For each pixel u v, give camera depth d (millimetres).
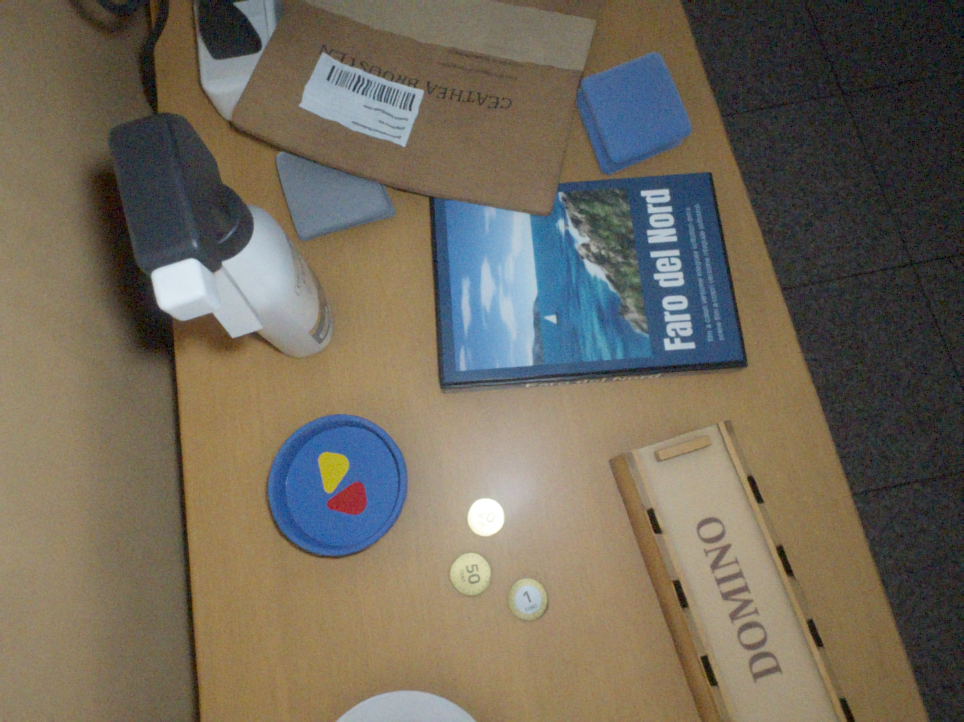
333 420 360
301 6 434
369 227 418
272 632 353
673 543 320
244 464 378
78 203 404
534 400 385
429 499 371
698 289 387
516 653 348
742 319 396
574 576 358
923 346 902
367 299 404
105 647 345
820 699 300
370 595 357
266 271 296
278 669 348
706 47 1042
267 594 359
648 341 379
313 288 356
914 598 814
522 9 453
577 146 431
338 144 406
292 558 364
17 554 295
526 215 402
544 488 371
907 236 947
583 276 391
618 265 392
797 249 945
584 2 453
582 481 372
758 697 301
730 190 420
